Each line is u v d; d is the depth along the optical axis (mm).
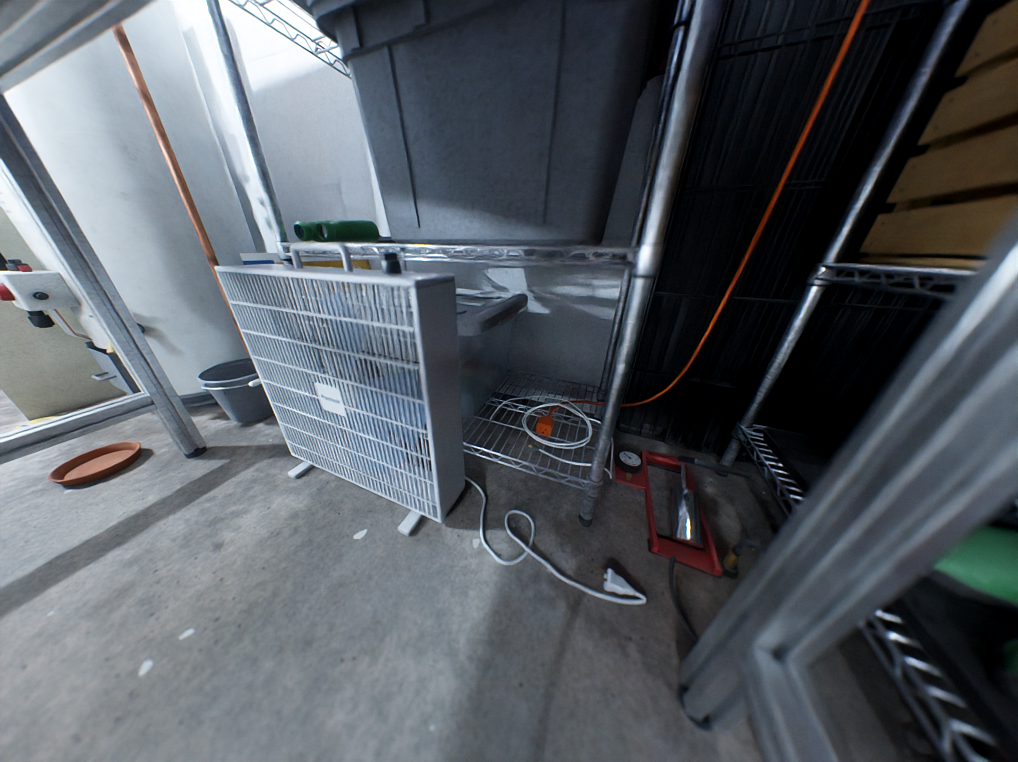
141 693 362
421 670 386
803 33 478
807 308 532
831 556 197
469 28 370
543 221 443
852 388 656
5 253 820
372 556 527
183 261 829
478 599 464
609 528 586
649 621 440
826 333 636
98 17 294
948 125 363
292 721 343
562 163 399
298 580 487
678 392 820
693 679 350
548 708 355
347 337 459
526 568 510
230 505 625
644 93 623
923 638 290
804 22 487
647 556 533
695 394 731
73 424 569
